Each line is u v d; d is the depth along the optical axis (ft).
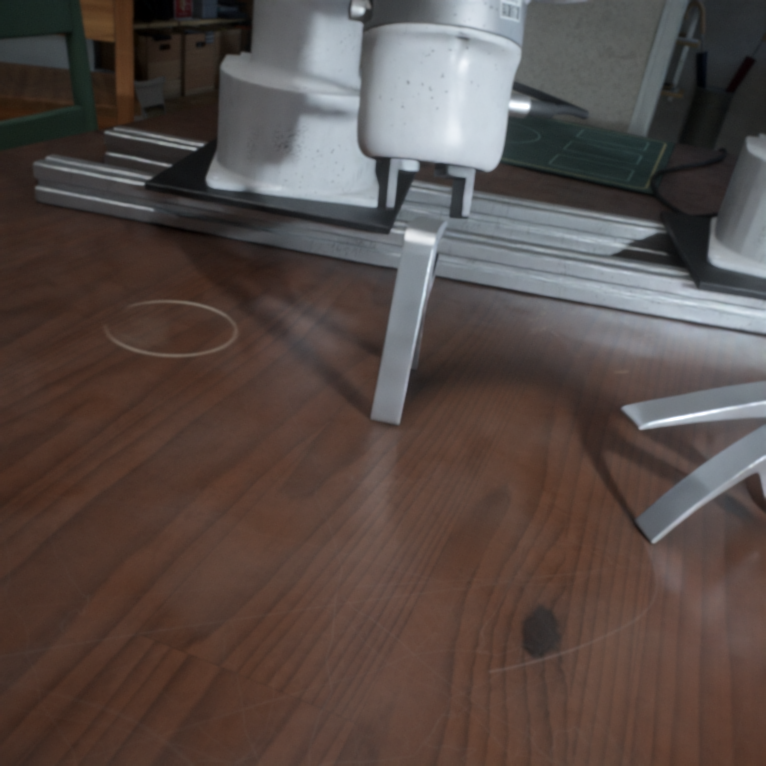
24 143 3.695
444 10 1.221
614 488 1.323
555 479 1.321
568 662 0.984
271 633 0.958
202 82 15.217
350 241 2.036
